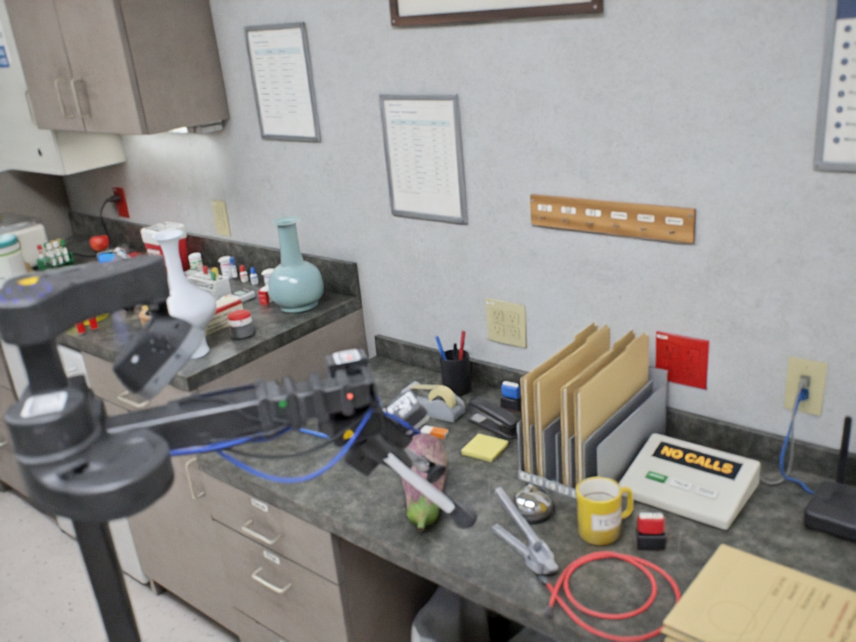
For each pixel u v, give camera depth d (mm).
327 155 2189
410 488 1583
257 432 1008
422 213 2030
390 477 1722
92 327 2212
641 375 1719
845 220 1415
